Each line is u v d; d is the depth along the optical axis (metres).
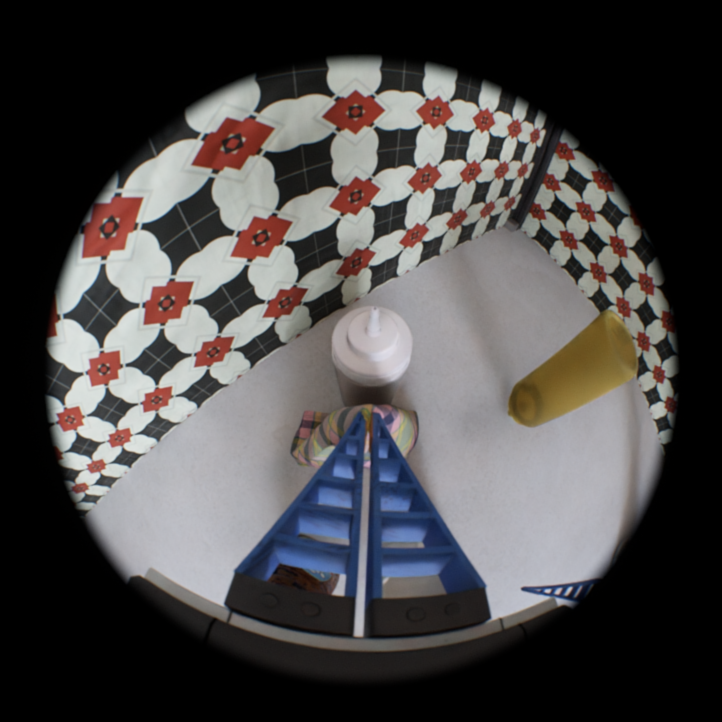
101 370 0.162
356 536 0.067
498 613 0.226
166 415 0.306
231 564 0.269
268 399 0.365
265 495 0.315
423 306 0.423
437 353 0.393
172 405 0.302
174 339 0.229
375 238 0.321
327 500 0.095
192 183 0.118
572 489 0.304
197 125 0.076
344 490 0.093
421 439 0.347
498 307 0.428
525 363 0.389
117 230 0.095
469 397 0.368
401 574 0.066
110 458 0.245
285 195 0.189
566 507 0.293
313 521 0.078
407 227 0.339
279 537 0.062
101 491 0.257
